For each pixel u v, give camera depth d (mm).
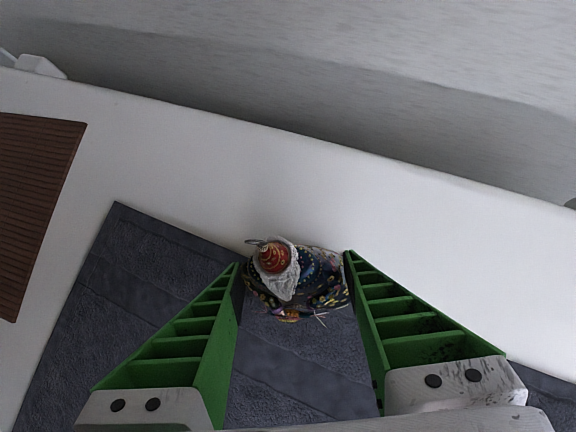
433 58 287
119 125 297
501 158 394
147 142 286
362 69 356
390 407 91
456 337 105
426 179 233
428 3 244
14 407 246
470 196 224
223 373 125
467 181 230
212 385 111
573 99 263
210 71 462
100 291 253
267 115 546
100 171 288
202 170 268
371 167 242
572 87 254
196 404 95
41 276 272
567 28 216
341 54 324
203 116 283
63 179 291
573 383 183
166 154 279
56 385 239
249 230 247
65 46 541
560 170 370
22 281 269
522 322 198
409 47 287
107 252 260
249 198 254
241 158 264
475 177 480
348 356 208
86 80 677
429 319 117
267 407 209
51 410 235
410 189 233
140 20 385
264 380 214
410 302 128
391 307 129
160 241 254
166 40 433
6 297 269
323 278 157
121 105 303
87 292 254
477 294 207
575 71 241
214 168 266
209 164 268
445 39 266
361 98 398
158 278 246
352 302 155
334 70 373
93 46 510
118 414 91
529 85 271
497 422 69
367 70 355
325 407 203
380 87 370
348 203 239
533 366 190
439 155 438
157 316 239
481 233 216
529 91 276
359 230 232
